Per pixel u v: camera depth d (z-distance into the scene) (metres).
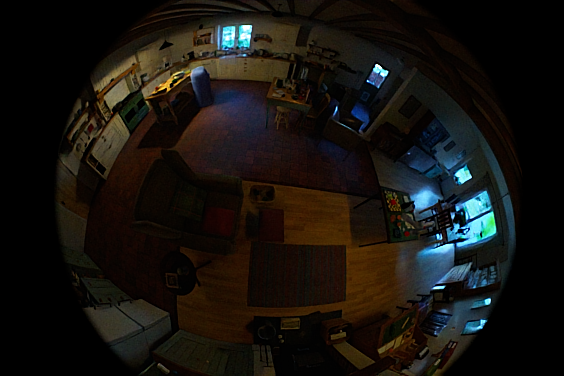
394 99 2.001
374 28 0.824
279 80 2.012
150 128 2.099
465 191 2.489
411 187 3.040
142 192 0.709
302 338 1.288
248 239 1.751
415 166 3.212
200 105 2.567
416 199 2.906
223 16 1.364
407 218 1.275
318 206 2.157
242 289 1.470
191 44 2.001
